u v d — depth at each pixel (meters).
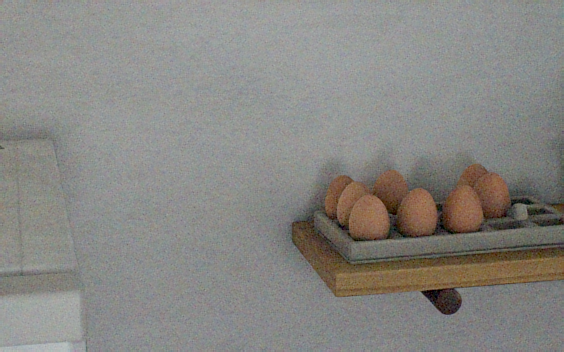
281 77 1.714
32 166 1.474
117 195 1.705
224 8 1.686
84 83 1.673
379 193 1.668
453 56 1.746
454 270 1.541
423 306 1.800
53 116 1.674
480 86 1.760
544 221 1.641
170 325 1.746
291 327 1.774
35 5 1.647
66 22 1.657
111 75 1.677
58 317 1.039
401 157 1.758
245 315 1.760
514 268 1.552
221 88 1.703
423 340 1.808
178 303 1.743
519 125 1.778
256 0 1.691
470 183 1.687
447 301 1.550
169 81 1.691
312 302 1.773
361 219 1.556
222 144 1.716
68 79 1.669
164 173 1.710
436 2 1.730
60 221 1.238
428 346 1.811
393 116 1.747
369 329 1.793
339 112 1.734
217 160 1.718
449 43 1.743
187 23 1.682
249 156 1.724
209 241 1.735
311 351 1.784
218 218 1.732
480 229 1.597
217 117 1.709
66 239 1.176
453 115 1.760
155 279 1.732
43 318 1.037
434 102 1.753
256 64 1.705
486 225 1.611
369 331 1.793
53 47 1.660
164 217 1.720
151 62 1.683
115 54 1.674
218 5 1.684
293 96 1.720
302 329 1.777
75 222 1.702
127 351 1.742
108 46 1.670
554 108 1.782
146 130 1.697
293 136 1.729
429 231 1.574
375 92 1.737
